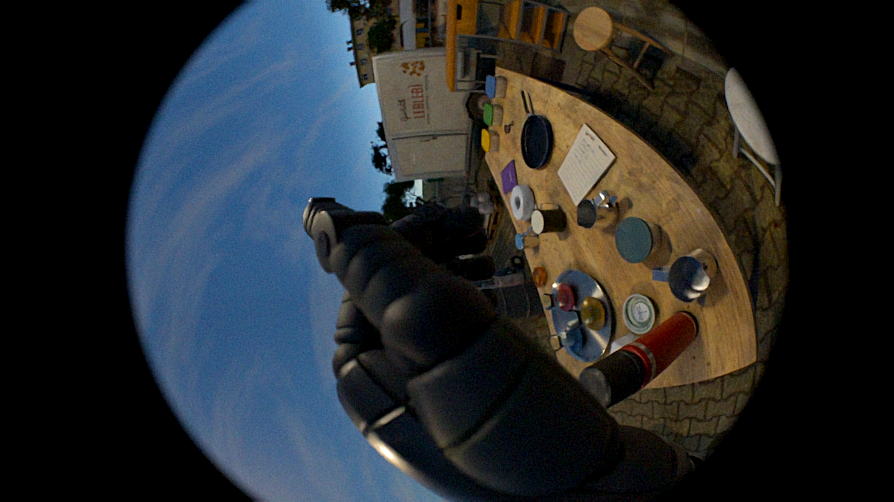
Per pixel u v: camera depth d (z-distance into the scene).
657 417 0.472
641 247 0.270
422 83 2.333
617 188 0.366
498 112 0.945
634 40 0.353
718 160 0.276
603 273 0.449
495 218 4.039
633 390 0.136
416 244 0.077
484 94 2.482
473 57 2.030
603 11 0.216
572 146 0.481
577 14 0.560
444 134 3.190
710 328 0.127
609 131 0.338
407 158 3.488
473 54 1.986
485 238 0.098
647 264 0.302
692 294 0.172
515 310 2.233
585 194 0.475
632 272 0.347
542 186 0.725
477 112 2.753
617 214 0.373
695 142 0.377
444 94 2.547
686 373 0.149
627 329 0.350
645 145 0.252
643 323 0.295
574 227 0.565
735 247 0.259
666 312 0.242
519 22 0.798
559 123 0.522
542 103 0.575
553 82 0.883
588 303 0.499
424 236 0.078
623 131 0.297
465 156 3.633
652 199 0.272
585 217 0.446
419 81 2.295
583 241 0.528
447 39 1.129
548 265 0.755
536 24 0.828
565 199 0.591
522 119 0.760
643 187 0.289
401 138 3.114
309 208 0.053
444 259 0.102
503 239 3.673
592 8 0.246
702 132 0.310
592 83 0.902
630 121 0.749
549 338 2.135
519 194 0.833
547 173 0.671
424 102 2.622
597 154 0.393
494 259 4.456
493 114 0.951
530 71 1.594
